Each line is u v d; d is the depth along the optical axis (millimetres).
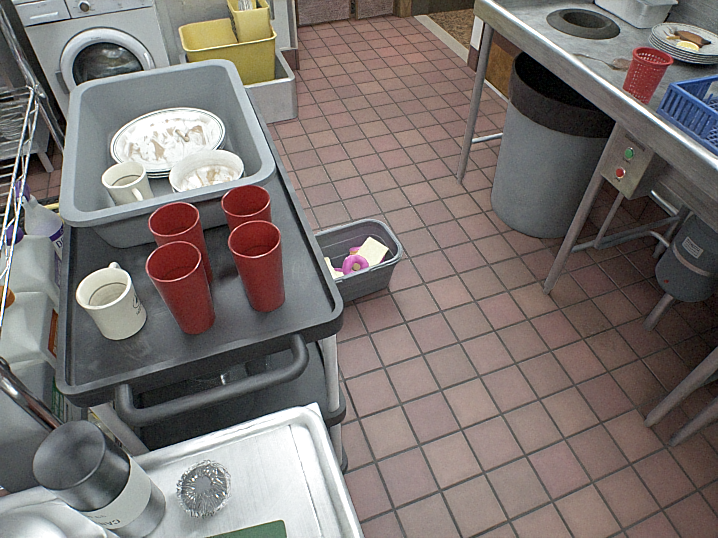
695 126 1261
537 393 1725
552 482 1514
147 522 579
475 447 1591
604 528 1420
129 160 1069
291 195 1016
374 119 2922
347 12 3874
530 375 1773
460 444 1598
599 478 1523
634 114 1309
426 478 1522
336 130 2836
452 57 3516
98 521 518
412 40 3699
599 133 1770
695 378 1379
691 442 1599
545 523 1432
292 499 635
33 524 548
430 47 3620
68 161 918
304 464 667
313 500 635
